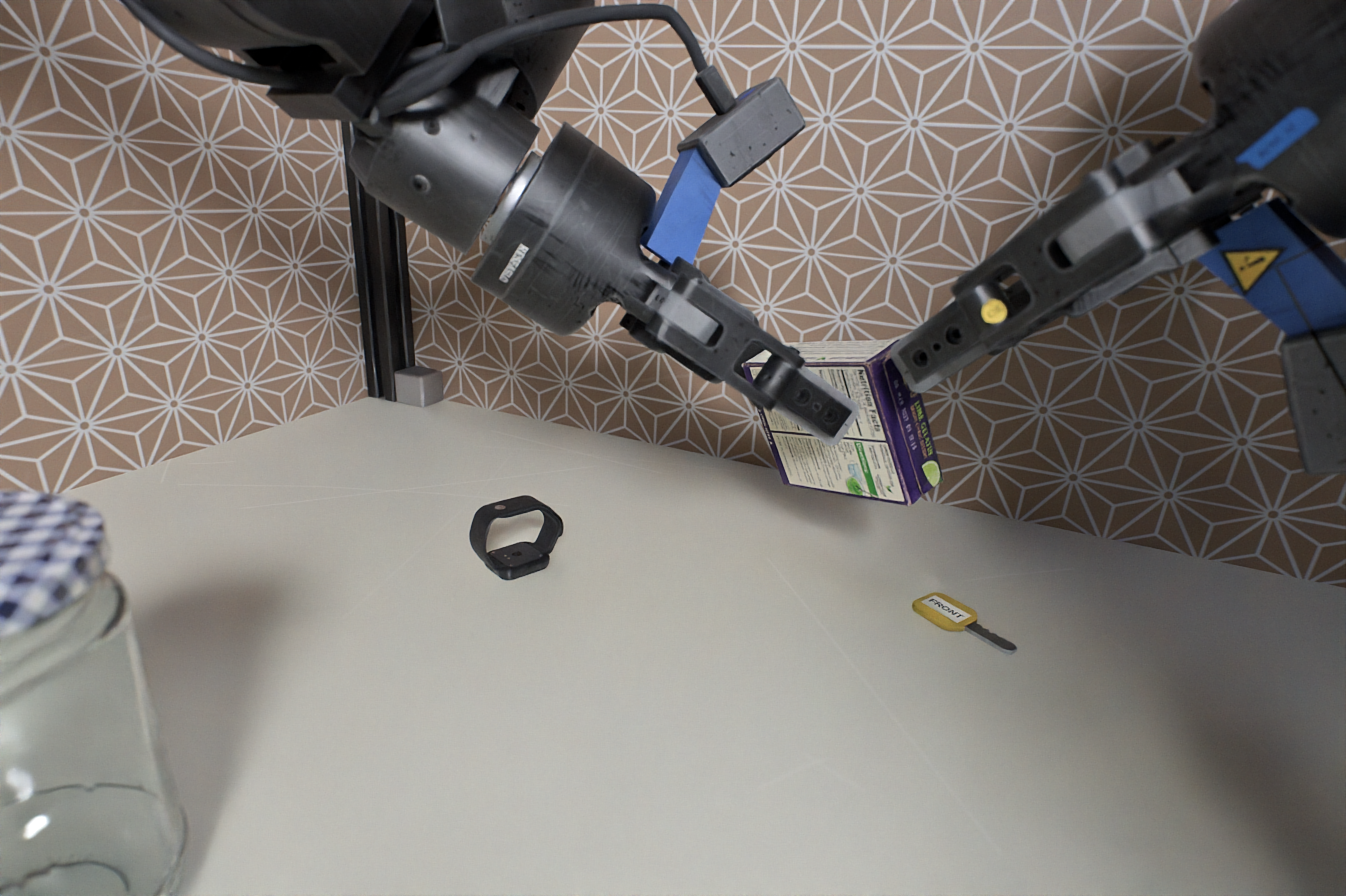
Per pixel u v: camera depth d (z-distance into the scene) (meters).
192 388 0.488
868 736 0.283
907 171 0.441
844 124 0.446
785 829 0.240
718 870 0.224
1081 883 0.228
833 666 0.323
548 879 0.218
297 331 0.555
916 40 0.418
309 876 0.214
